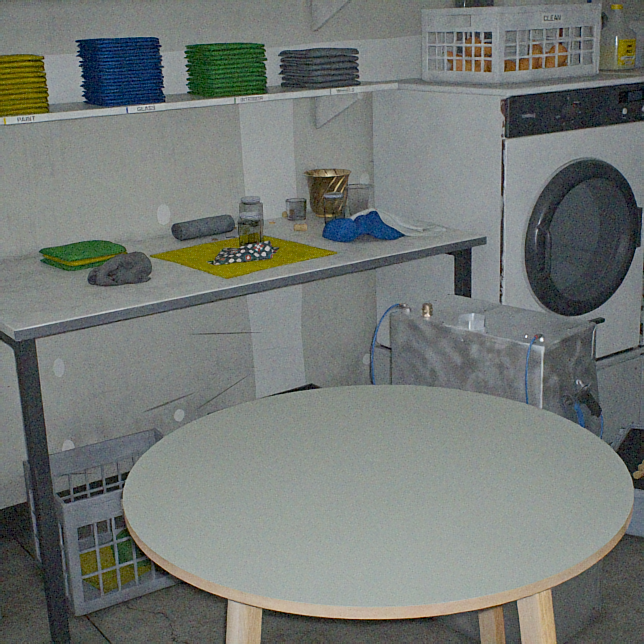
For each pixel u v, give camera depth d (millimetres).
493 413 2171
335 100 3561
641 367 3838
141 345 3472
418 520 1732
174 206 3432
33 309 2619
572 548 1626
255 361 3749
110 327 3393
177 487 1884
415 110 3539
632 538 3188
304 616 2841
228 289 2766
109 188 3288
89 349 3367
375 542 1666
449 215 3499
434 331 2570
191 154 3428
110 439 3195
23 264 3103
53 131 3146
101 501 2828
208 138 3451
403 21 3805
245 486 1878
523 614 1735
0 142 3062
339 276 3886
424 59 3584
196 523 1749
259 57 3209
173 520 1762
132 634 2787
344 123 3752
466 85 3385
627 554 3098
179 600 2941
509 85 3323
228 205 3549
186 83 3363
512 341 2409
